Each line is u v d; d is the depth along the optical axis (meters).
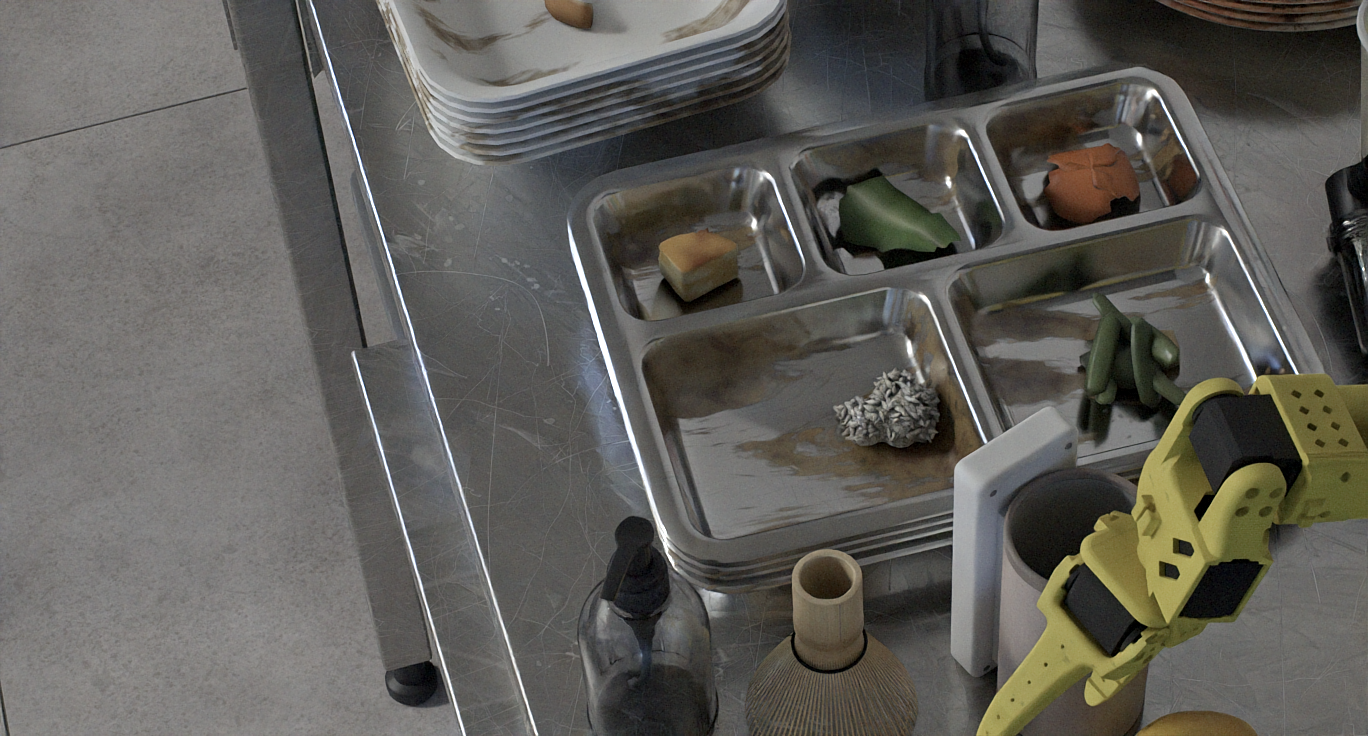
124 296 2.811
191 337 2.775
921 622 1.467
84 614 2.588
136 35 3.028
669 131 1.681
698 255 1.559
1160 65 1.691
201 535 2.634
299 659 2.547
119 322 2.792
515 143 1.613
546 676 1.460
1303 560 1.477
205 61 2.999
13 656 2.565
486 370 1.581
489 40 1.654
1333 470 1.140
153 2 3.056
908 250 1.588
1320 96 1.670
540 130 1.606
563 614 1.482
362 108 1.705
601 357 1.582
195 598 2.592
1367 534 1.484
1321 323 1.569
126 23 3.040
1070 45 1.705
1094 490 1.356
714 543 1.441
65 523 2.650
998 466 1.334
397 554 2.354
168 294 2.810
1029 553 1.381
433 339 1.596
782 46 1.636
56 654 2.564
